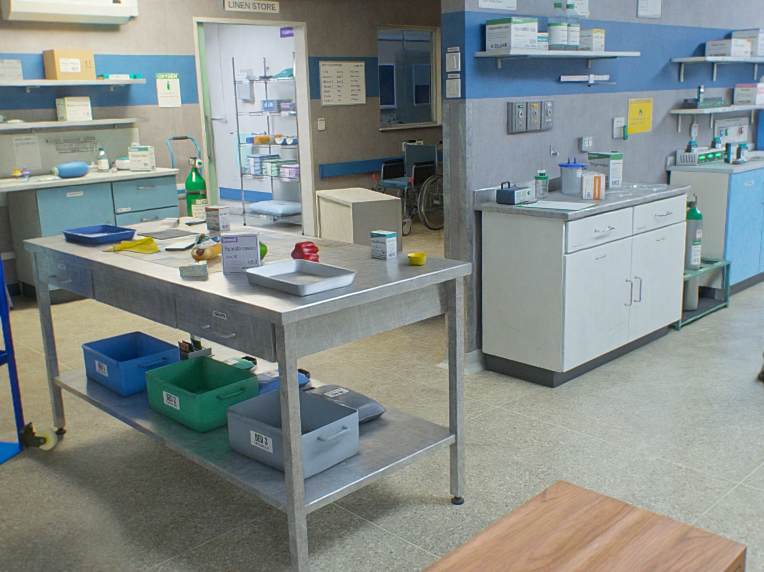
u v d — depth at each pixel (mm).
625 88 4941
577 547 1510
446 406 3772
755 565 2463
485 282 4116
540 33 4032
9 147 6038
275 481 2514
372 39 8422
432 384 4061
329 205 5647
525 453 3262
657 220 4315
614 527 1574
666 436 3379
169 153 6973
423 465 3185
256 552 2615
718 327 4856
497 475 3084
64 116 6124
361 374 4238
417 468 3161
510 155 4230
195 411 2883
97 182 5970
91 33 6353
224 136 10037
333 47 8073
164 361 3322
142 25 6638
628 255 4149
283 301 2262
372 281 2469
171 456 3338
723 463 3125
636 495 2902
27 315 5634
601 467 3122
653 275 4373
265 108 8602
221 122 10028
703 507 2807
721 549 1490
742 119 6176
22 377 4361
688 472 3061
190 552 2628
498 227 3992
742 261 5460
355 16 8216
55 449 3443
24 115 6086
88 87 6397
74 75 6063
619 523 1588
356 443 2670
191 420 2916
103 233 3506
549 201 4050
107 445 3465
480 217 4128
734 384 3935
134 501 2974
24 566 2581
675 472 3065
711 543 1510
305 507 2348
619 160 4490
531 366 4027
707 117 5784
